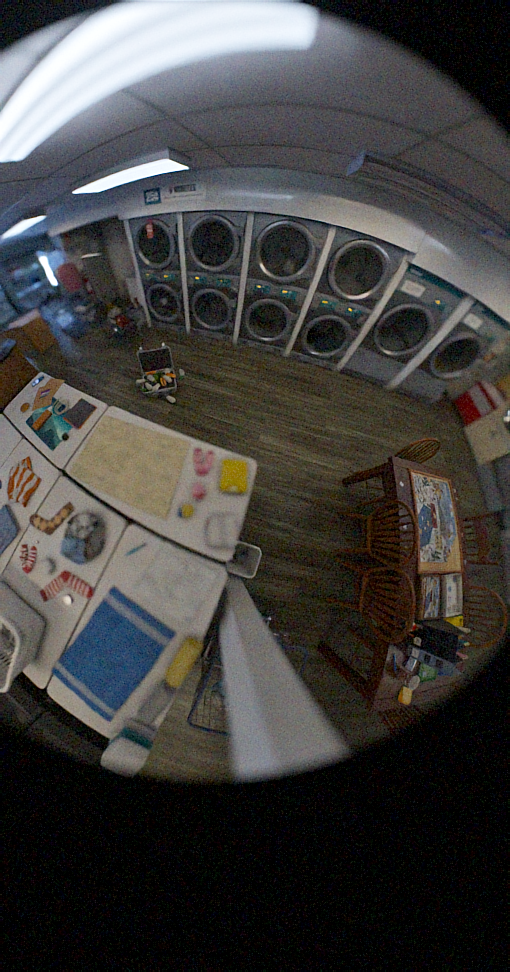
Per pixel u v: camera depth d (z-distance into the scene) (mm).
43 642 306
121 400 2368
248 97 259
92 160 679
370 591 653
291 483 1649
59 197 1253
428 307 1336
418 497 798
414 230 876
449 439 1697
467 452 1484
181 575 643
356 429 2000
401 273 1281
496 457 995
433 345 1555
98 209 1822
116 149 619
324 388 2469
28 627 292
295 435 2002
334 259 1523
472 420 1584
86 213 1895
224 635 435
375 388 2454
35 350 2788
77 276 3032
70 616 442
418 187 412
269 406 2283
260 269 1999
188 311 2965
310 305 2117
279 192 1216
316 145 522
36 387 1443
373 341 2027
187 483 956
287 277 1955
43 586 510
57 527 733
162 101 279
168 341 3234
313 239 1496
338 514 1391
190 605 549
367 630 616
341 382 2546
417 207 723
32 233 3227
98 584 580
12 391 1962
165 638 435
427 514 703
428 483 839
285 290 2110
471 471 1282
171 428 2097
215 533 757
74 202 1716
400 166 364
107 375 2691
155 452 1070
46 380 1502
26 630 272
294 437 1986
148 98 252
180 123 448
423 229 818
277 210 1359
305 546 1246
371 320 1843
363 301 1752
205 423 2138
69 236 2633
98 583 585
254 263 2010
